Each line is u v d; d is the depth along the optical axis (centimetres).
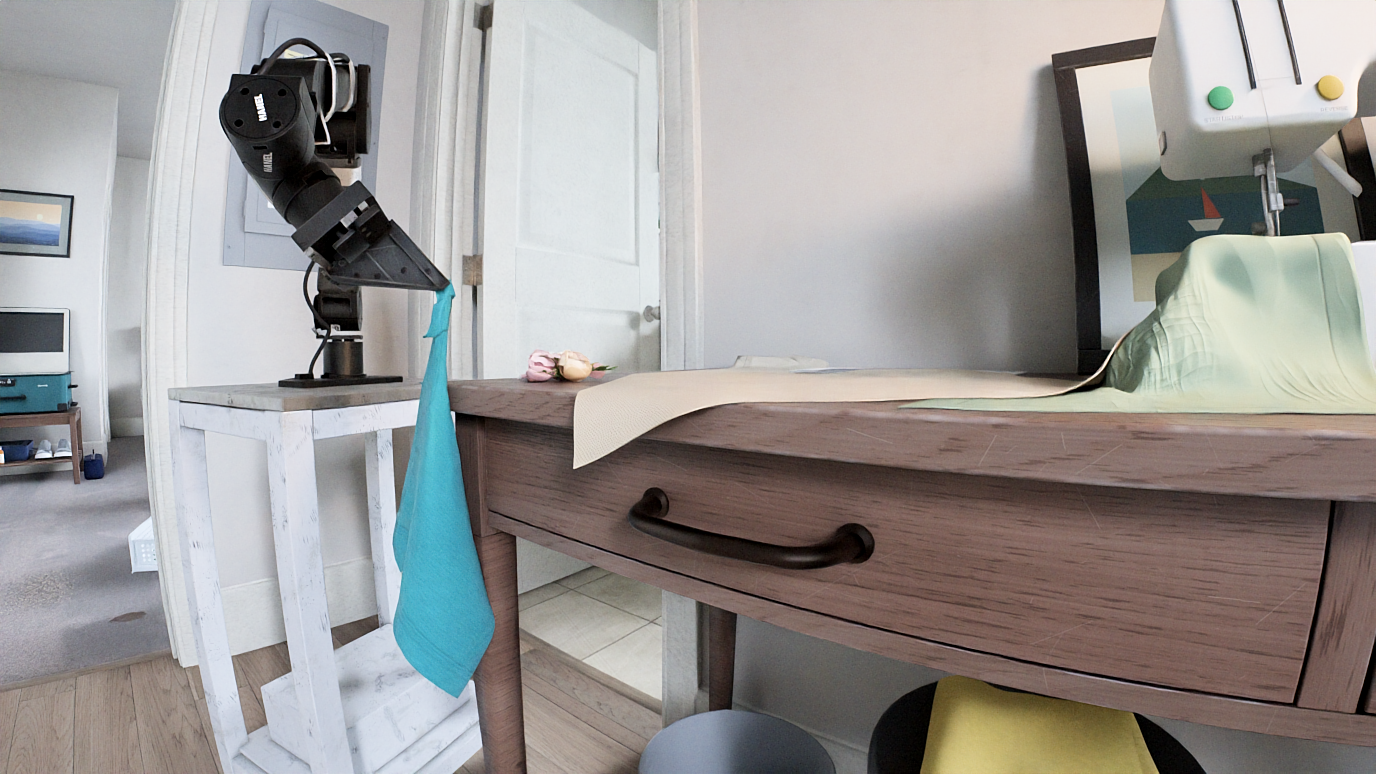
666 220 91.5
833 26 71.9
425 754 72.6
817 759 60.9
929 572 23.3
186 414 63.9
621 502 35.9
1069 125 50.6
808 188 75.8
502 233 157.8
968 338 62.4
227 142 116.4
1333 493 11.7
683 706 89.7
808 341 76.5
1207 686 15.4
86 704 84.0
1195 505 16.4
